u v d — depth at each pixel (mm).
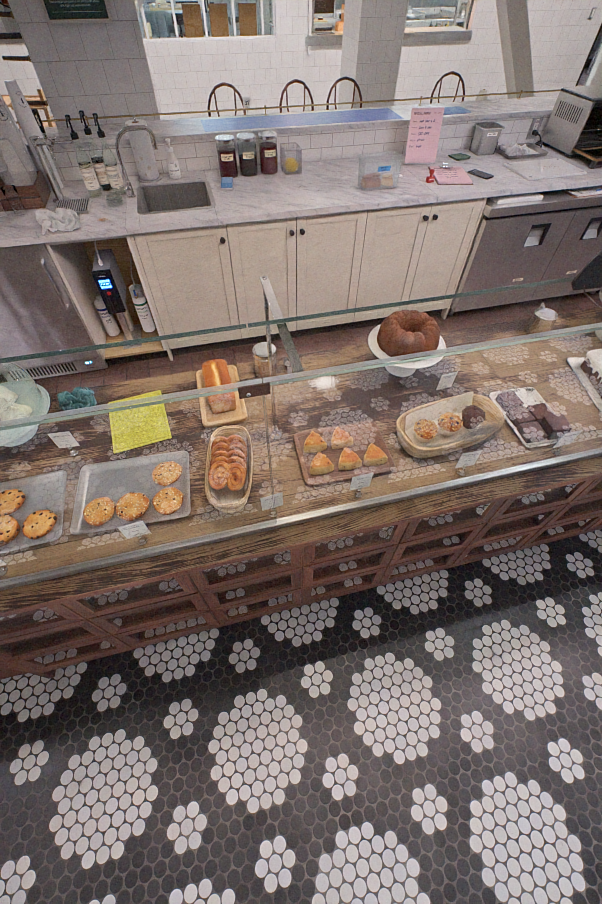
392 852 1301
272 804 1372
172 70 5125
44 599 1013
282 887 1252
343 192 2350
